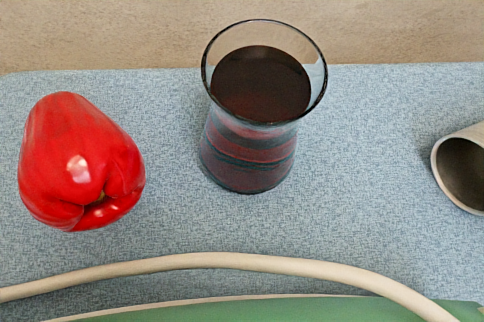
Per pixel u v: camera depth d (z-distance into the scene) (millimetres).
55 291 235
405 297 161
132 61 575
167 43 547
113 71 295
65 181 201
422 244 259
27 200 209
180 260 209
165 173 266
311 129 285
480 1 518
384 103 296
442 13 533
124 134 224
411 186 273
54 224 216
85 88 286
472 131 244
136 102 284
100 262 243
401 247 257
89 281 225
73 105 230
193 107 286
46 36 520
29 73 290
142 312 194
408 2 511
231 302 200
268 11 508
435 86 305
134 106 283
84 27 511
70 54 553
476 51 609
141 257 245
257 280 244
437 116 295
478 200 264
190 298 238
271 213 260
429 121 293
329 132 285
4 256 240
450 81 307
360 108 294
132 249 246
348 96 297
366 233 259
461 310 189
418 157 282
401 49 593
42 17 491
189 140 276
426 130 290
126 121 278
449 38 579
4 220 248
